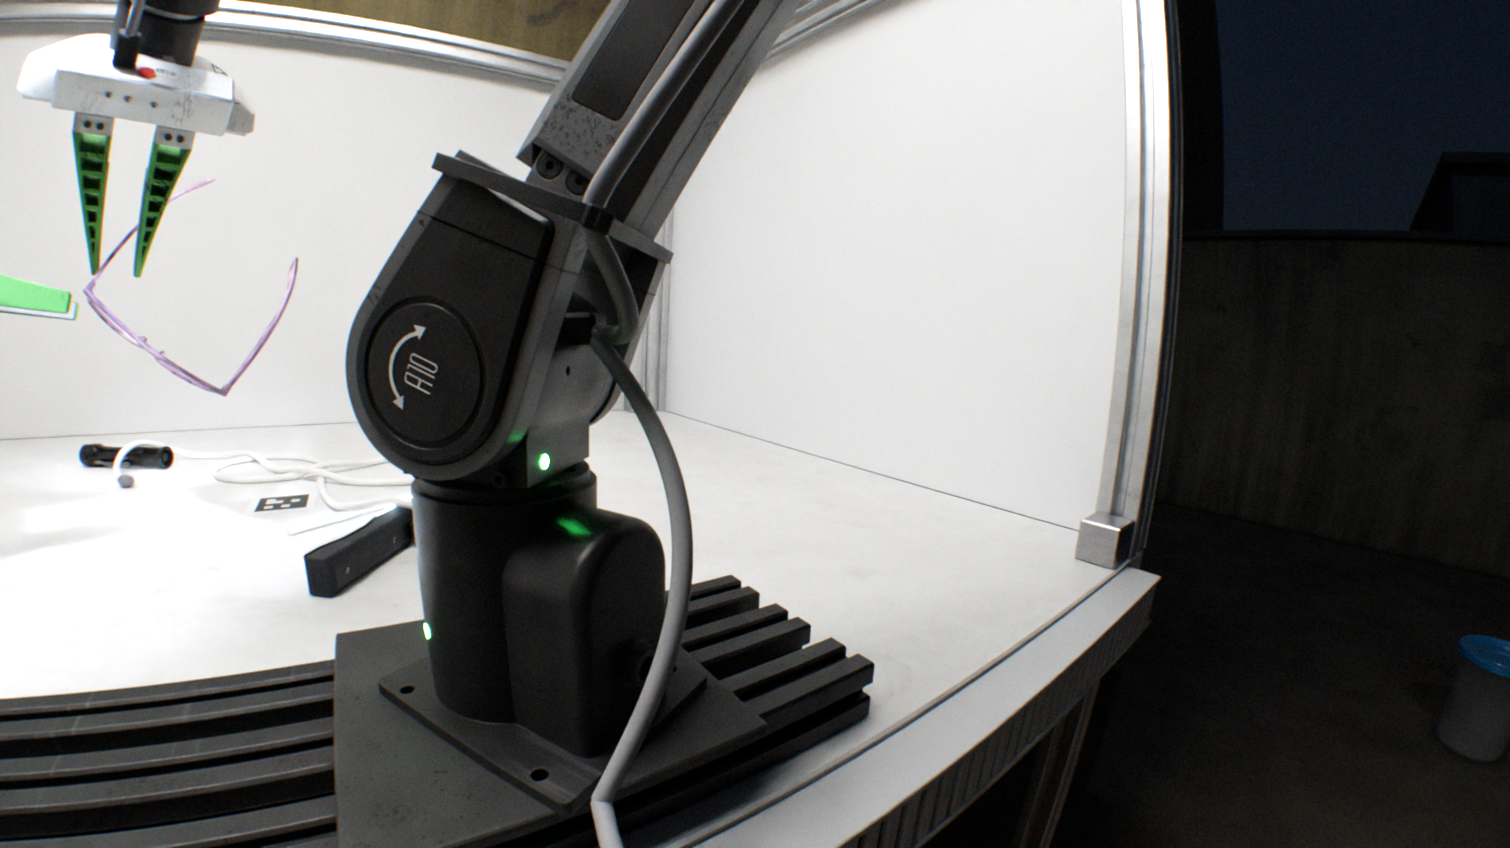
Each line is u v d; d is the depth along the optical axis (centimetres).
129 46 15.8
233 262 68.9
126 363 60.2
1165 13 37.9
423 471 14.5
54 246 50.5
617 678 16.3
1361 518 259.5
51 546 26.6
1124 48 41.1
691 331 108.3
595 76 14.3
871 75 69.5
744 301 94.1
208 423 69.3
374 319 13.8
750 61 16.7
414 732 15.9
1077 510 51.7
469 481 16.0
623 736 13.2
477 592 15.8
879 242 70.4
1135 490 43.7
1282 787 100.0
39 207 47.9
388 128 80.4
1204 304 333.6
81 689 15.9
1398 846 72.7
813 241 80.1
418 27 85.2
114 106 16.8
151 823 10.3
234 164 66.4
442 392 13.9
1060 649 30.6
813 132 79.0
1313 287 278.3
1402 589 198.0
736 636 26.6
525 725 16.4
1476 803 74.2
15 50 39.5
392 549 36.4
